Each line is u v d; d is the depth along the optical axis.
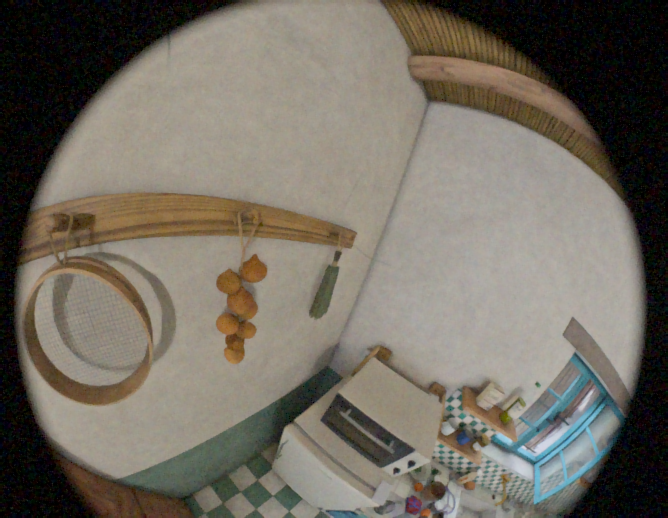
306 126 0.258
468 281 0.632
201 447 0.512
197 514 0.463
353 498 0.461
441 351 0.759
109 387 0.128
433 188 0.627
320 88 0.201
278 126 0.222
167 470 0.357
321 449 0.587
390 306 0.896
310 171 0.347
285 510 0.794
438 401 0.716
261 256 0.385
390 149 0.500
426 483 0.648
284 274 0.476
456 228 0.615
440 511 0.420
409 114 0.434
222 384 0.477
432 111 0.464
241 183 0.253
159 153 0.114
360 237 0.688
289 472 0.815
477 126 0.367
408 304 0.834
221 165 0.204
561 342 0.337
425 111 0.485
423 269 0.755
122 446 0.173
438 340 0.763
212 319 0.356
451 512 0.425
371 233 0.743
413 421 0.532
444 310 0.725
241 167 0.233
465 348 0.680
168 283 0.237
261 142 0.225
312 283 0.601
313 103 0.224
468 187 0.525
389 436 0.471
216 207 0.230
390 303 0.893
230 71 0.084
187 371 0.346
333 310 0.843
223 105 0.130
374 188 0.574
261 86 0.139
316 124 0.268
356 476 0.502
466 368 0.683
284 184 0.322
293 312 0.601
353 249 0.695
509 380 0.532
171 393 0.319
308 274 0.559
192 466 0.503
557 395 0.386
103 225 0.090
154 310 0.229
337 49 0.121
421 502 0.512
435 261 0.711
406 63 0.213
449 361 0.737
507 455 0.548
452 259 0.660
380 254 0.873
